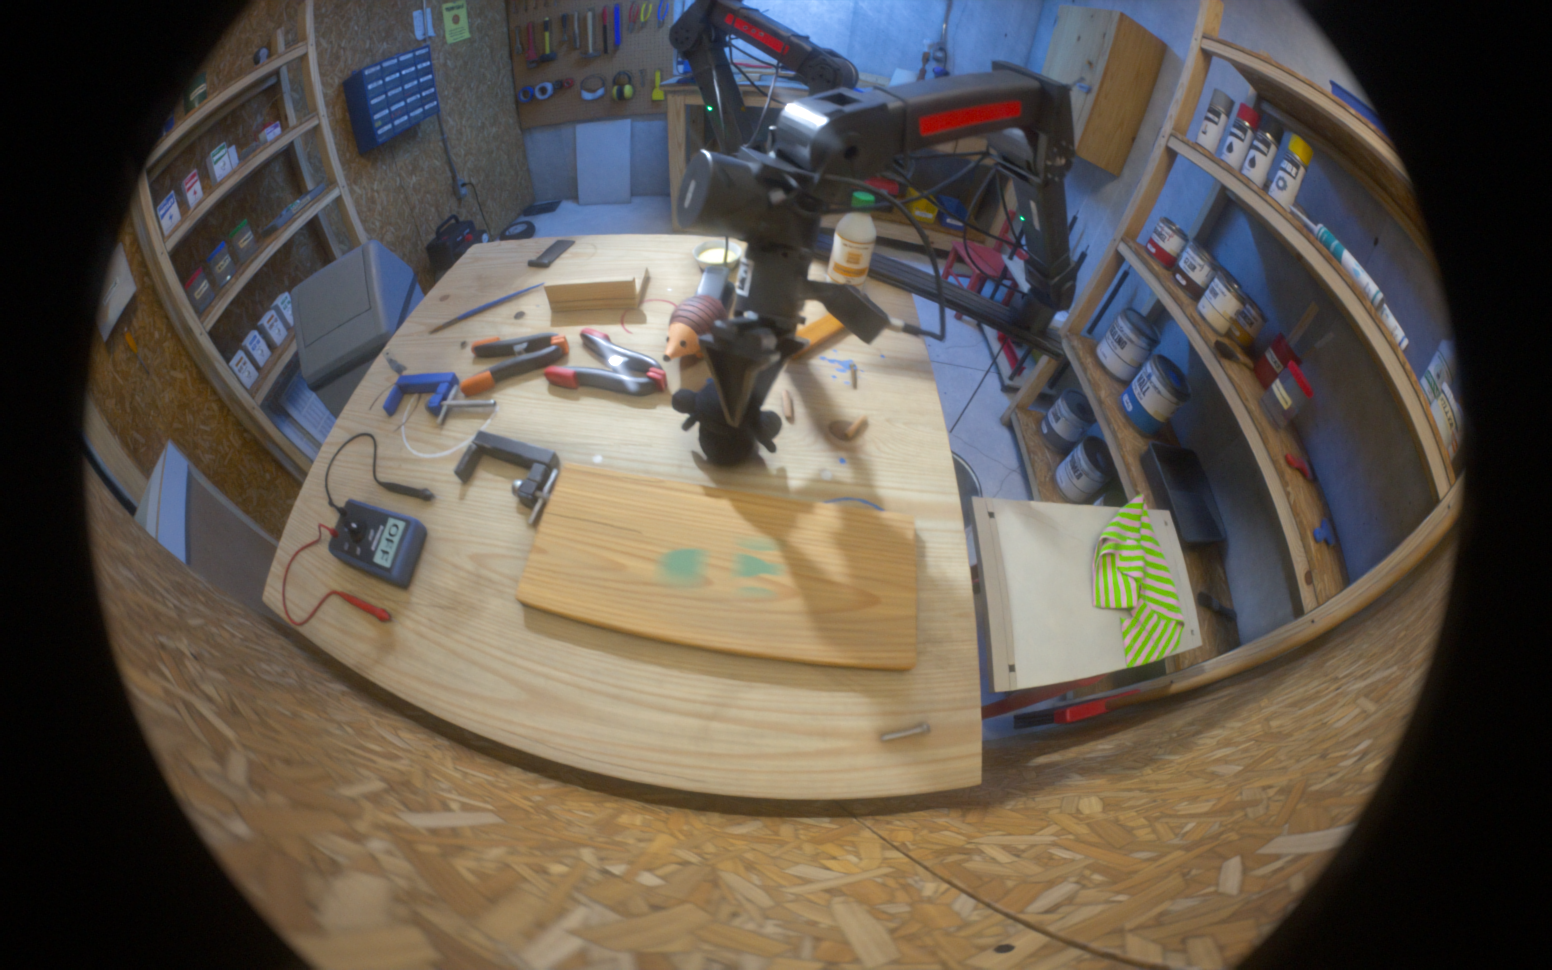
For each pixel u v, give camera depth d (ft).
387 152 3.503
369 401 1.476
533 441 1.442
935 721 1.018
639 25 5.082
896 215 7.169
